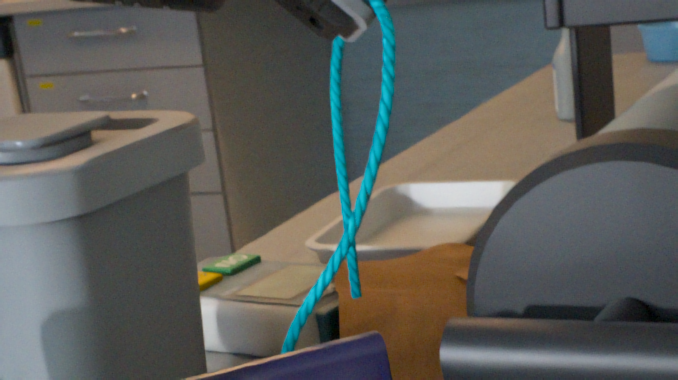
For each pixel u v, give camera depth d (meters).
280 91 3.469
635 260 0.482
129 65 3.249
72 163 0.510
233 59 3.270
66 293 0.527
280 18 3.454
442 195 0.930
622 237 0.482
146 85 3.246
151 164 0.541
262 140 3.402
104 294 0.536
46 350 0.536
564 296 0.499
